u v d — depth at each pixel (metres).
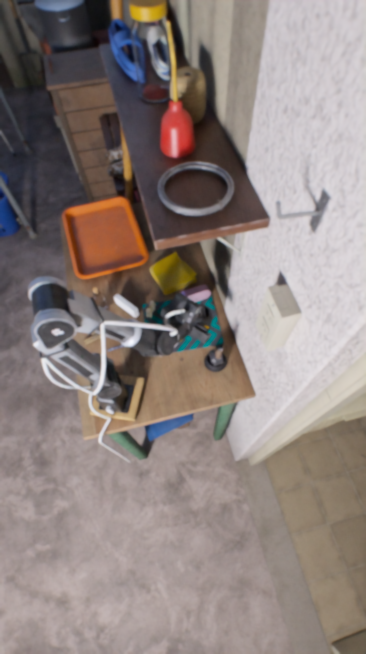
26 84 3.091
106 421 0.841
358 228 0.329
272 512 1.422
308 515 1.415
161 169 0.582
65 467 1.520
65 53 1.748
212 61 0.611
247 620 1.254
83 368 0.620
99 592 1.301
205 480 1.485
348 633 1.232
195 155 0.599
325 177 0.362
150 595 1.294
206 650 1.216
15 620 1.265
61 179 2.468
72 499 1.458
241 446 1.272
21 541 1.386
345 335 0.397
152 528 1.401
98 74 1.640
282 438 0.939
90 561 1.350
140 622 1.256
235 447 1.422
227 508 1.432
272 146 0.463
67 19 1.728
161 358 0.921
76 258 1.073
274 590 1.296
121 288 1.035
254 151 0.525
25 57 2.920
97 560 1.351
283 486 1.469
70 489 1.477
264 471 1.499
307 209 0.413
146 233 1.144
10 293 1.986
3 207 2.006
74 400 1.669
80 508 1.440
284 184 0.455
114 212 1.190
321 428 1.520
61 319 0.443
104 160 1.980
